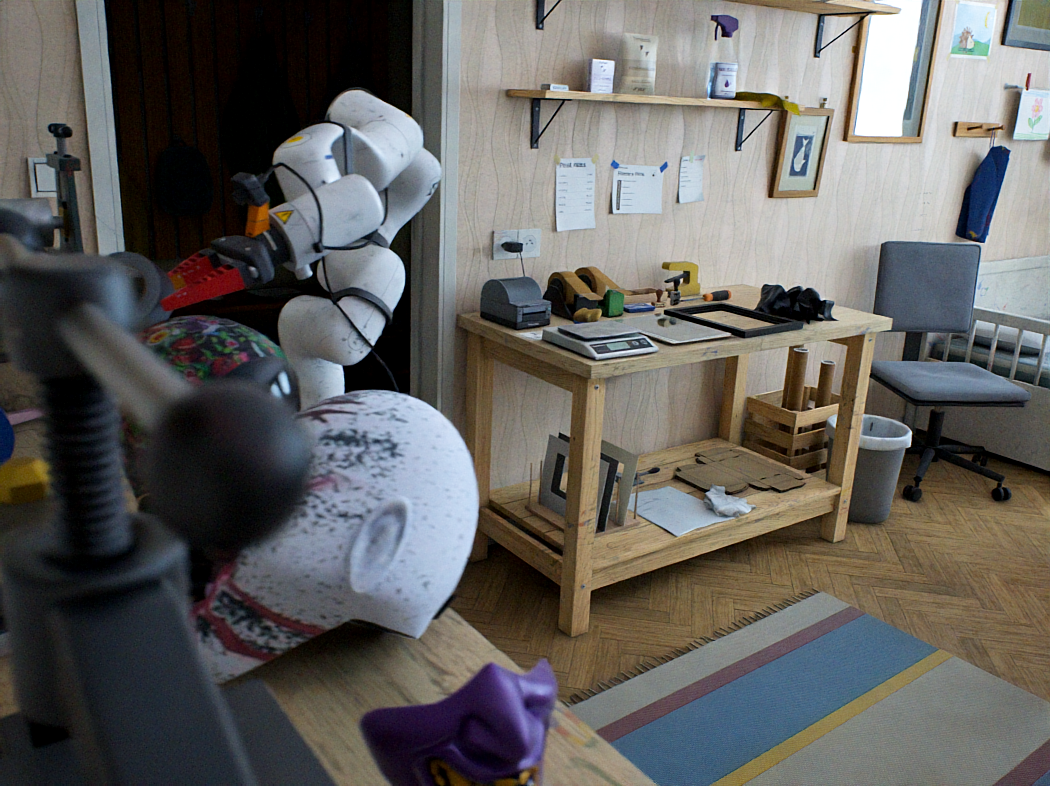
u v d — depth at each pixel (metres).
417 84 2.553
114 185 2.078
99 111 2.022
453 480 0.830
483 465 2.798
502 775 0.615
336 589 0.747
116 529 0.359
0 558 0.353
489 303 2.605
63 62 1.969
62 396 0.335
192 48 3.971
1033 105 4.109
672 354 2.381
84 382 0.336
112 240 2.105
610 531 2.649
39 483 0.517
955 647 2.533
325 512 0.760
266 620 0.765
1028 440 3.793
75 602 0.336
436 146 2.540
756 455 3.307
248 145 4.150
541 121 2.699
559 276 2.723
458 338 2.731
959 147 3.946
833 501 3.083
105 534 0.355
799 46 3.231
